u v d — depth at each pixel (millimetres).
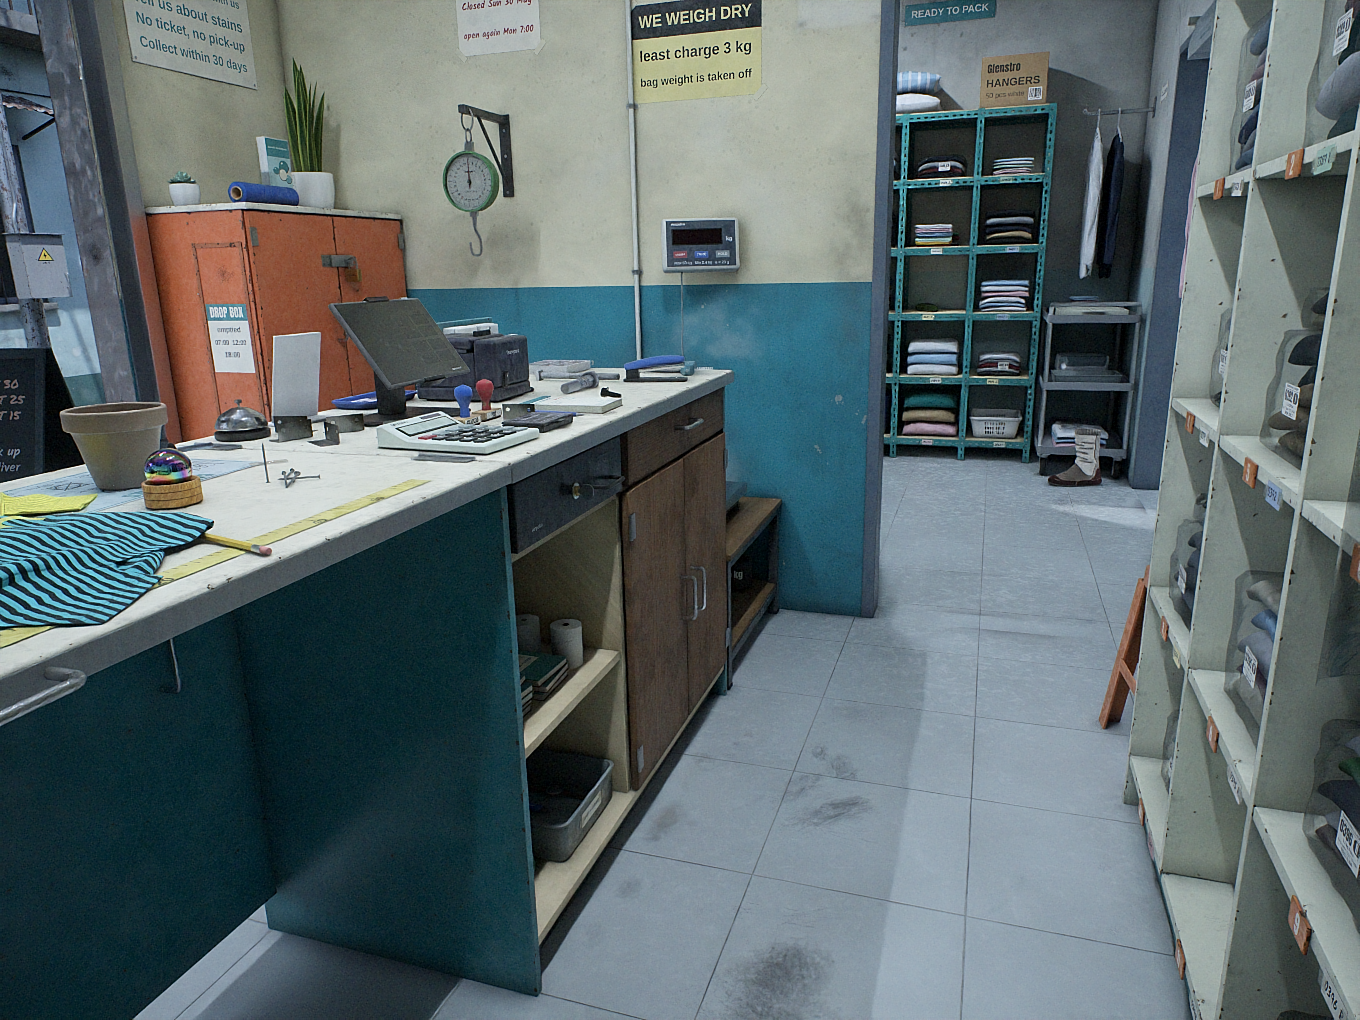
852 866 1814
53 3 2525
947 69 5361
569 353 3198
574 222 3072
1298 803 1098
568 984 1531
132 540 871
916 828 1932
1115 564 3569
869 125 2704
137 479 1143
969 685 2578
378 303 1612
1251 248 1321
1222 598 1450
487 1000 1501
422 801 1478
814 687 2587
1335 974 852
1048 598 3226
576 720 1901
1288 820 1085
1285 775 1094
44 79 6998
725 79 2801
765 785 2104
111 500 1087
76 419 1089
